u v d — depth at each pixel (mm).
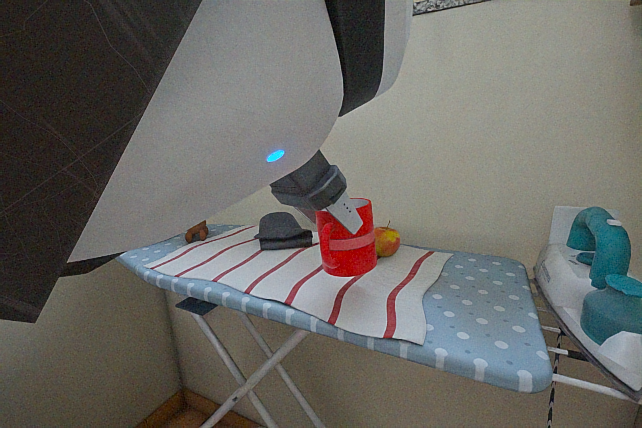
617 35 463
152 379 1177
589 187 524
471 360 324
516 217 585
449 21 554
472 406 725
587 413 616
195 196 85
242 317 782
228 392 1167
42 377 868
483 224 614
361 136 682
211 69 56
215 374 1176
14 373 813
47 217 57
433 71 586
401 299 440
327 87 69
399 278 504
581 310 396
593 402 606
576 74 495
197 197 86
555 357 577
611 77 478
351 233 392
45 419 883
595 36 474
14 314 71
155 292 1154
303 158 104
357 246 410
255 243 691
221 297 477
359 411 891
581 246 470
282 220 743
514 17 512
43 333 861
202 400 1249
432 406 775
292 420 1038
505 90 543
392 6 61
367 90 79
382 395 838
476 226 621
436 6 552
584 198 531
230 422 1197
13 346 806
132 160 61
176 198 79
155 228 92
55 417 905
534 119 535
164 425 1222
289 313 423
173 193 76
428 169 635
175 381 1272
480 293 452
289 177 336
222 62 56
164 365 1218
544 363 315
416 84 605
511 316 394
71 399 938
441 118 600
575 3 475
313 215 456
